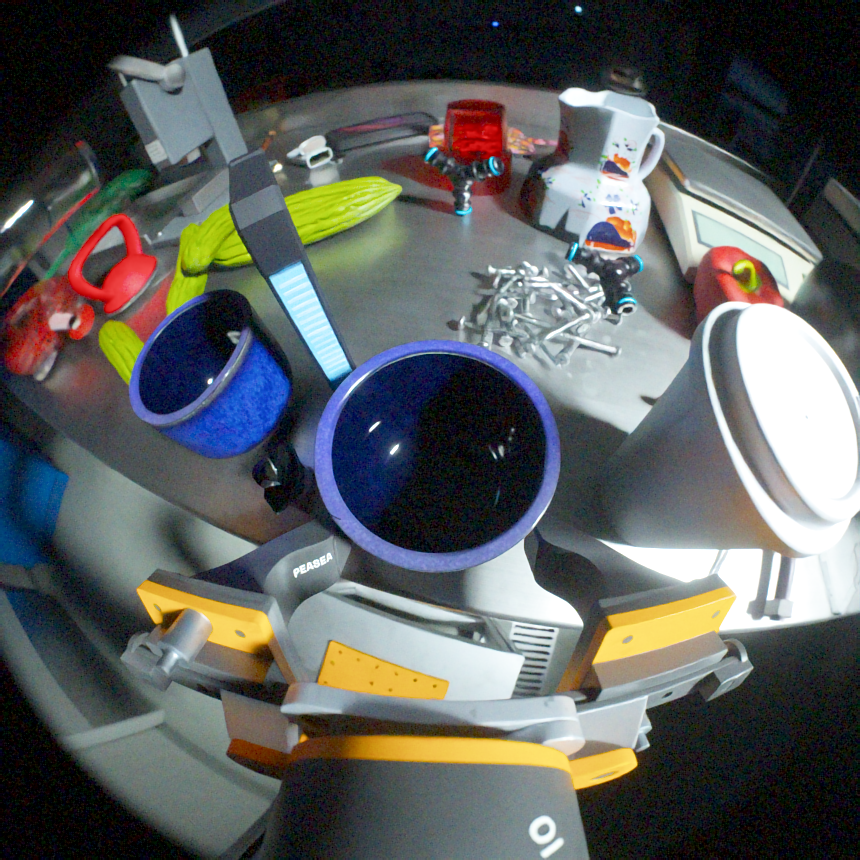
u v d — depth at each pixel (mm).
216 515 178
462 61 1152
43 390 250
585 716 51
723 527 77
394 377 136
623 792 575
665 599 61
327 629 515
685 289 232
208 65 189
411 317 227
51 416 228
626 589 79
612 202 211
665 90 1237
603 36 1033
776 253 195
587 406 192
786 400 59
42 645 514
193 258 212
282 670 64
